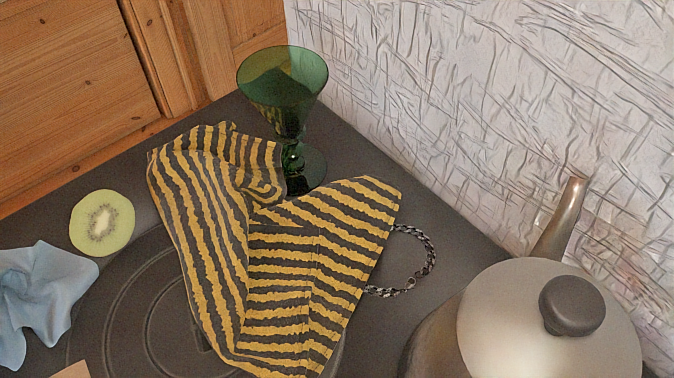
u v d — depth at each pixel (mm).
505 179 425
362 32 467
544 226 419
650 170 315
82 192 522
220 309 416
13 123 1459
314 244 459
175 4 1538
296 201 472
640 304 382
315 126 570
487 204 461
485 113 402
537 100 355
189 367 414
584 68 313
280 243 462
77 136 1624
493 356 271
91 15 1421
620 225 357
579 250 402
